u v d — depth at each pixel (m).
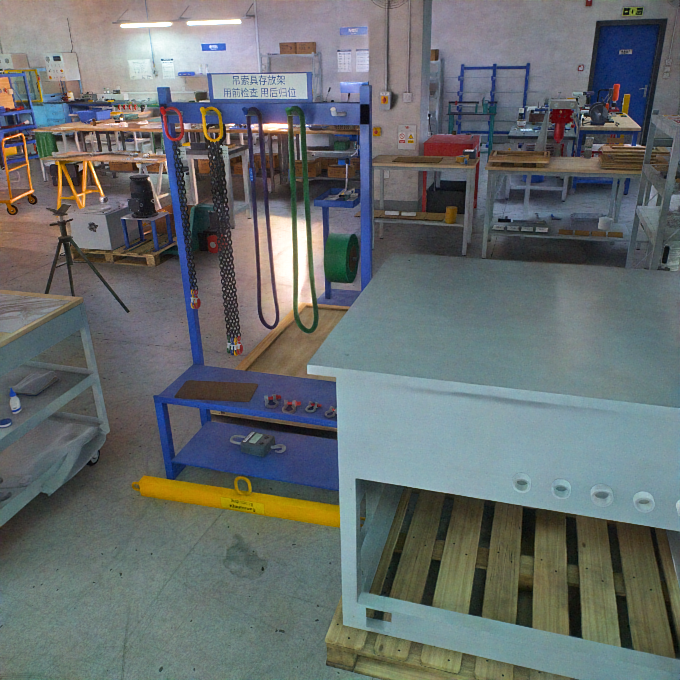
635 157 5.309
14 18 14.877
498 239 6.587
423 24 6.667
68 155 7.612
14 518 2.773
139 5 13.907
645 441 1.518
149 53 14.282
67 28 14.600
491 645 1.926
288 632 2.199
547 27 11.871
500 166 5.638
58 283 5.620
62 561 2.531
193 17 13.676
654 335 1.756
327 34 13.034
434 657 1.959
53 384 2.915
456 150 6.759
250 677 2.044
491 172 5.662
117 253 6.051
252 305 5.032
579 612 2.249
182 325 4.694
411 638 2.011
